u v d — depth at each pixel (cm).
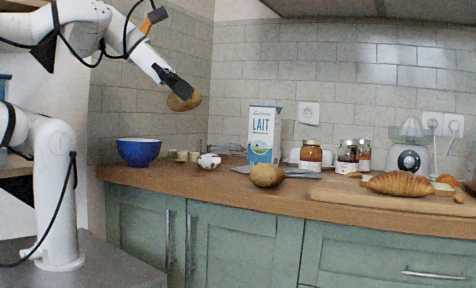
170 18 120.2
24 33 58.6
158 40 116.2
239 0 141.2
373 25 117.5
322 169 116.0
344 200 68.1
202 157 98.2
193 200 86.2
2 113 56.8
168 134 127.5
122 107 105.0
